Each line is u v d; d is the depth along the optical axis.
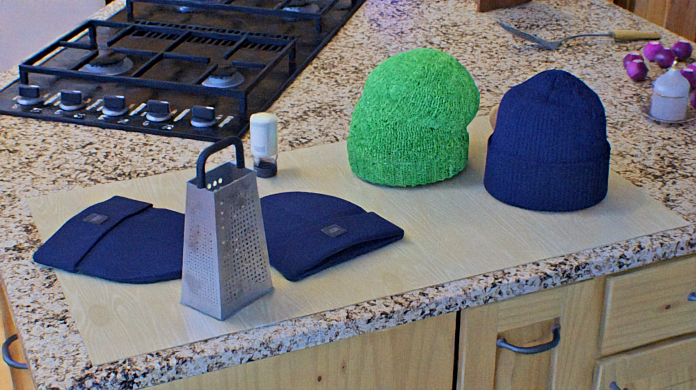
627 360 1.840
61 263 1.635
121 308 1.557
